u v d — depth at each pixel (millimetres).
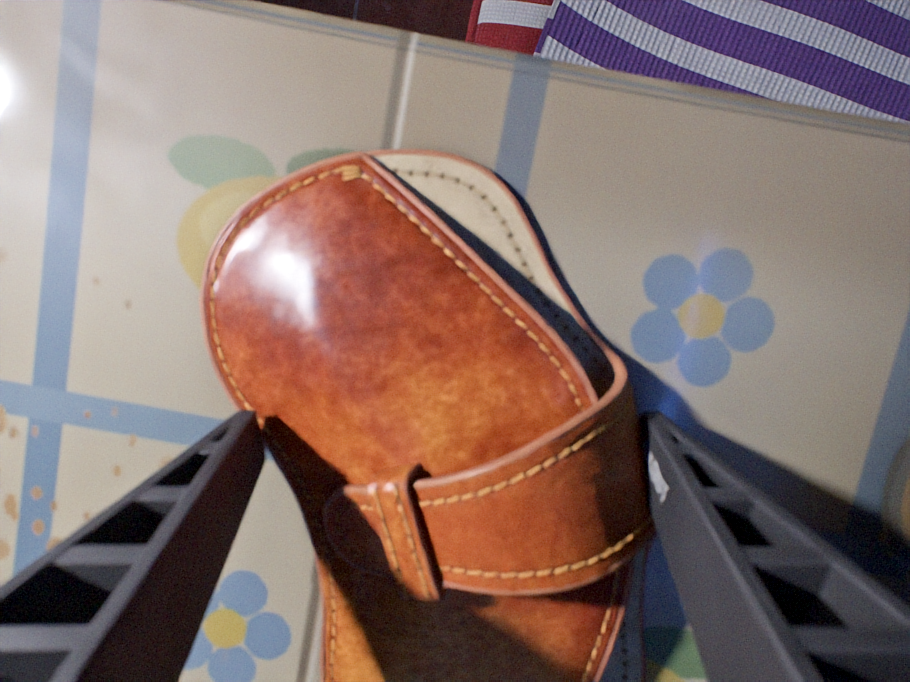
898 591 142
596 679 134
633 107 129
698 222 132
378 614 135
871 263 132
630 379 137
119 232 134
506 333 121
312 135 131
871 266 132
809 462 139
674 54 365
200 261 135
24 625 85
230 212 133
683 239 132
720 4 361
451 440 121
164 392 139
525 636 130
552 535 110
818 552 90
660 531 117
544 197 131
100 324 137
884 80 361
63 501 143
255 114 130
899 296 133
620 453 119
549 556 110
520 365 121
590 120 129
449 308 122
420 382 122
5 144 132
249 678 148
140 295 136
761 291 133
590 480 113
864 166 129
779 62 361
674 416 138
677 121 129
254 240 128
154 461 141
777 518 97
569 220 132
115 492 142
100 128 131
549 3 371
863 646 75
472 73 128
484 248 131
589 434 113
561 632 129
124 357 138
